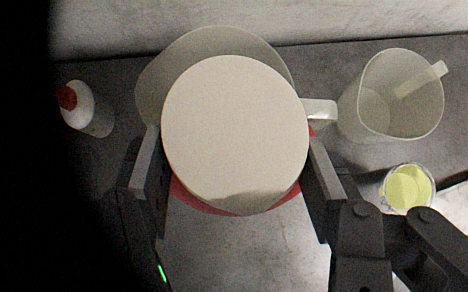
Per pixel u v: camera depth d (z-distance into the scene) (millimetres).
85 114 222
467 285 62
